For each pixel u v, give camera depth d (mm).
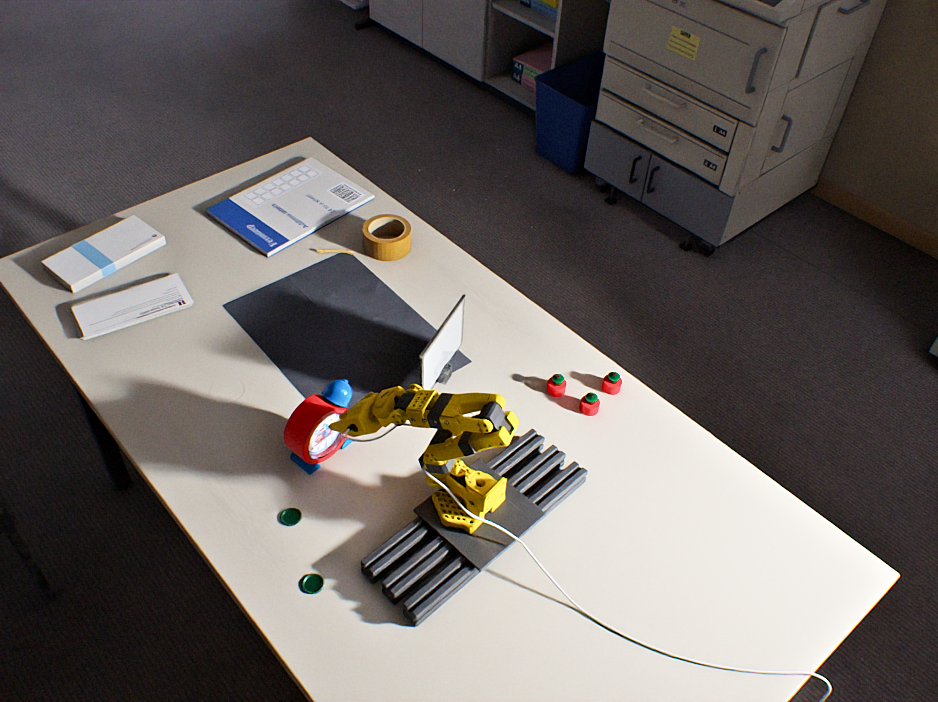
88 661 1947
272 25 4238
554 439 1482
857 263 3040
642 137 2955
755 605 1270
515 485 1380
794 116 2750
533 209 3215
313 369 1582
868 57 2945
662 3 2649
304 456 1373
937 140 2894
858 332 2787
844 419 2522
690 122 2771
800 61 2568
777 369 2659
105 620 2018
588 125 3206
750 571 1310
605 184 3262
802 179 3098
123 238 1805
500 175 3368
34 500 2247
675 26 2650
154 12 4304
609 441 1482
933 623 2070
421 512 1326
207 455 1437
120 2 4375
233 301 1707
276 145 3476
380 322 1675
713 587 1289
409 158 3435
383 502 1381
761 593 1284
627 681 1184
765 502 1401
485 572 1297
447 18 3714
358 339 1641
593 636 1229
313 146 2113
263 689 1913
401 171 3368
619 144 3052
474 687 1172
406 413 1221
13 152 3388
